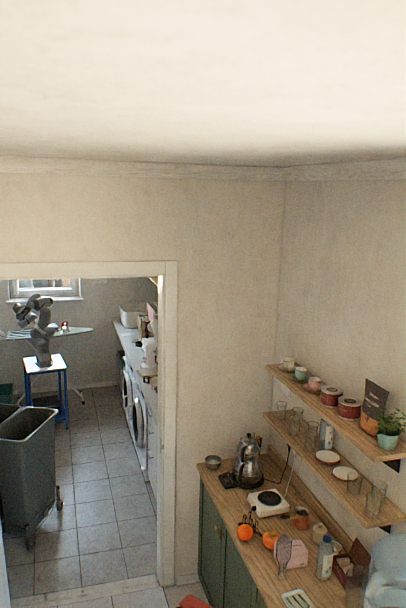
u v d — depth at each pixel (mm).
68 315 6019
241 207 2745
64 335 5559
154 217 2619
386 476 2040
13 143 1577
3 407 3775
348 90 621
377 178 1992
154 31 402
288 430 2574
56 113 886
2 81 609
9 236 2439
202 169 2603
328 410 2166
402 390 1920
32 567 3315
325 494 2526
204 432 3017
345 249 2246
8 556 3406
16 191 2400
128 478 4369
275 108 774
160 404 2924
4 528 3689
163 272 2692
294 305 2748
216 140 1308
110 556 3445
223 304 2853
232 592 2546
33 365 5081
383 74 528
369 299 2092
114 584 3198
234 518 2527
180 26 388
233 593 2531
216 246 2757
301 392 2349
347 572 2134
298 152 1661
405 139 1174
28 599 3047
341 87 604
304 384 2409
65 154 2095
